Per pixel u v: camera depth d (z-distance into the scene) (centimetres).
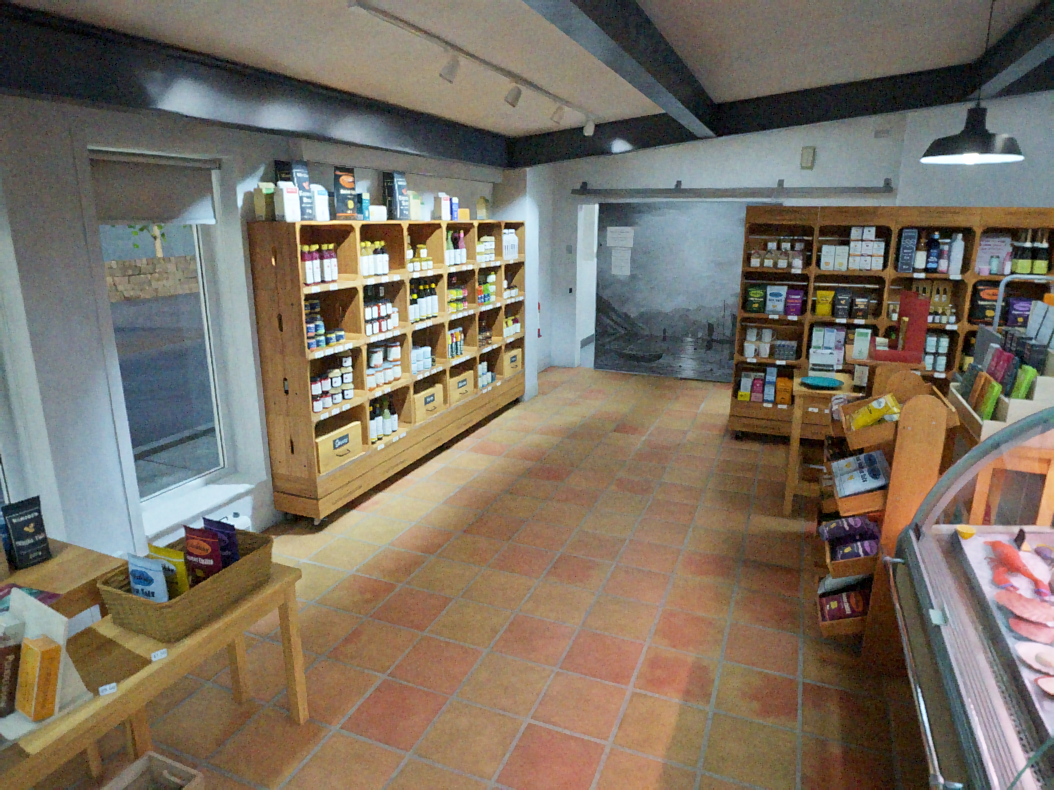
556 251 773.9
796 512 406.4
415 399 460.8
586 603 309.9
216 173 340.0
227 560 208.9
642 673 261.7
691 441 536.4
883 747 223.6
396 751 222.7
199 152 313.9
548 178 741.7
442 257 475.6
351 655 271.9
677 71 393.5
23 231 245.0
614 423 582.9
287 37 279.7
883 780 210.1
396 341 446.5
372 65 333.2
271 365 361.2
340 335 380.2
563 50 341.3
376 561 347.2
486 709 242.2
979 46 412.5
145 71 268.7
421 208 469.9
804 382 396.5
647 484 449.4
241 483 367.8
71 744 154.1
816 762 217.6
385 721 235.9
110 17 237.4
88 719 154.9
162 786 205.9
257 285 352.0
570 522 392.8
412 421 457.4
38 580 189.1
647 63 324.1
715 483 451.2
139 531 304.1
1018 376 230.4
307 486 371.8
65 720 153.3
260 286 351.3
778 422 520.7
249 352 359.8
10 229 240.7
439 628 290.4
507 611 303.4
